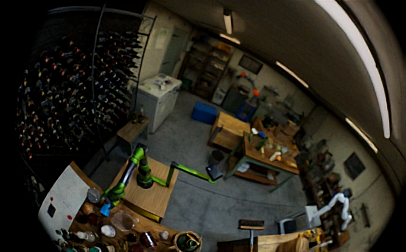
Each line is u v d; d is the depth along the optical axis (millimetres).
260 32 1217
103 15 525
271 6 492
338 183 1956
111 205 386
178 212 1356
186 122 3041
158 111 2075
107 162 1350
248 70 4178
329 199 1971
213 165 711
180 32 2500
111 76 987
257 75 4135
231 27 1581
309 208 1252
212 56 4013
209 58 4062
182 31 2558
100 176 1122
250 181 2346
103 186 1052
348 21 137
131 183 866
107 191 404
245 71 4125
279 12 513
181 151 2286
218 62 4099
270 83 4186
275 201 2082
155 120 2105
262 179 2205
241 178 2332
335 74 746
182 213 1367
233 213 1635
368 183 961
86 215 313
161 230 552
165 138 2355
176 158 2109
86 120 814
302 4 294
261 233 1399
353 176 1540
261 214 1742
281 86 4157
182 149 2335
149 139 2144
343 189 1684
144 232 445
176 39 2549
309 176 2634
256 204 1909
